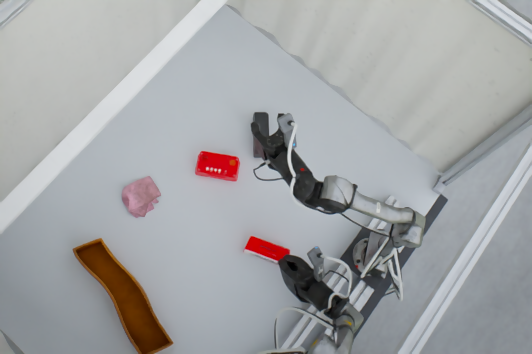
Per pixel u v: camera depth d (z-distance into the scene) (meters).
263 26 2.516
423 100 2.106
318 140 2.372
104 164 2.275
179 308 2.109
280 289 2.157
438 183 2.317
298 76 2.466
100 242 2.142
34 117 1.985
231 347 2.076
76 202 2.216
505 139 1.880
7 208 1.266
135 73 1.398
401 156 2.374
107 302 2.099
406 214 1.716
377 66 2.150
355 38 2.125
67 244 2.160
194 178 2.281
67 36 1.839
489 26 1.661
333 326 1.708
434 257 3.054
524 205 3.189
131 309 2.083
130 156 2.293
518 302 3.004
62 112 2.135
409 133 2.332
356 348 2.870
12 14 1.457
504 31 1.638
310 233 2.238
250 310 2.124
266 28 2.515
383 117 2.390
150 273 2.145
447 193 3.182
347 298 1.949
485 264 3.061
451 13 1.724
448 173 2.243
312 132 2.383
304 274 2.016
